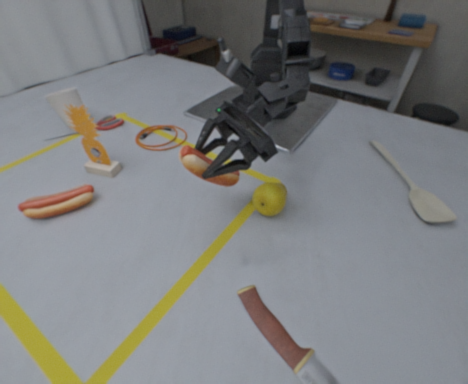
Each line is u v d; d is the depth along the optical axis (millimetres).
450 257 444
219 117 434
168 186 573
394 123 795
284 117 780
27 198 541
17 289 396
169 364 325
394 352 337
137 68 1148
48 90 959
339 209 525
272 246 458
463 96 2019
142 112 835
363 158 657
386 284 406
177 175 601
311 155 665
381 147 663
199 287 400
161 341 344
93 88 977
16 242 459
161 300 385
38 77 1001
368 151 681
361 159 654
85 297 387
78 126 534
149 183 579
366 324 362
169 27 2970
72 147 683
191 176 599
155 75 1085
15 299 384
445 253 449
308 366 320
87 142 559
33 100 894
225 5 2709
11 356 330
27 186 568
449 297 392
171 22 2966
